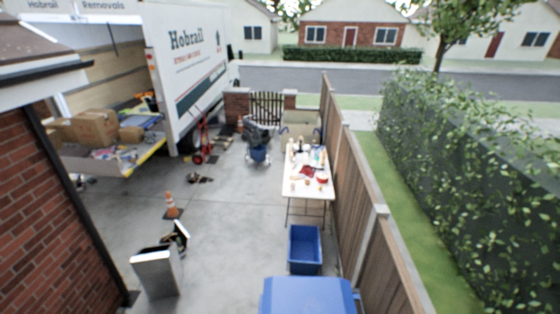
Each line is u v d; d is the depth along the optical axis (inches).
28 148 66.05
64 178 74.10
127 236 139.27
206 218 152.44
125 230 143.07
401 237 141.96
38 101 279.59
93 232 86.18
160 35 150.48
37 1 137.12
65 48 63.33
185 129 191.63
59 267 76.96
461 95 129.27
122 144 162.55
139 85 260.09
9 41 55.02
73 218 80.99
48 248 73.09
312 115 245.17
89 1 134.96
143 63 264.79
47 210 72.16
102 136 154.24
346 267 107.22
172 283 105.69
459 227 126.69
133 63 248.70
